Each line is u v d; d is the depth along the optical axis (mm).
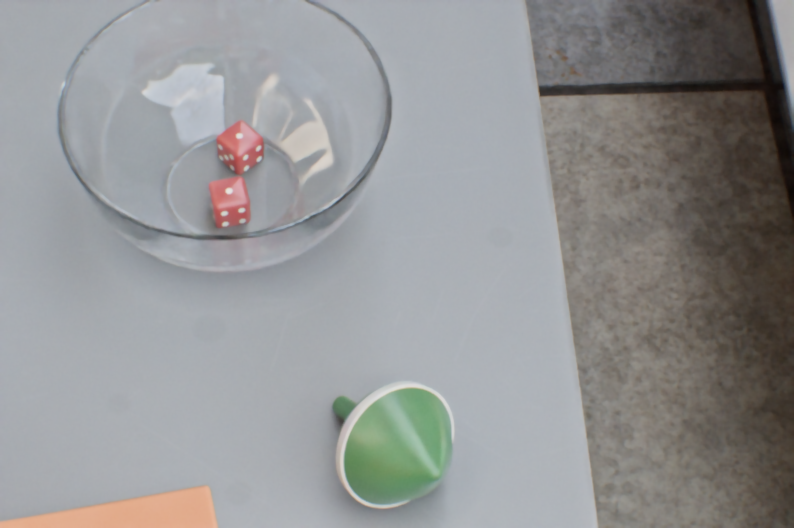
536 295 860
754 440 1822
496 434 819
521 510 799
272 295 857
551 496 803
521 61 937
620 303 1908
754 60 2092
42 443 812
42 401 823
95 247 869
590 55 2091
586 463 812
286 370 835
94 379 830
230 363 836
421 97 922
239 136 880
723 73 2080
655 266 1934
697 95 2062
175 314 850
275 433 817
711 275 1929
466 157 903
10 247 868
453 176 896
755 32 2122
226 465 808
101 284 858
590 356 1872
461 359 840
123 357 837
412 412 773
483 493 803
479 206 887
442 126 913
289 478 805
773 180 1999
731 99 2060
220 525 792
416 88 926
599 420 1832
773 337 1888
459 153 904
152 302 853
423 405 777
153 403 824
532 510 799
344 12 952
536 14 2122
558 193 1983
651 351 1877
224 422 820
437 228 879
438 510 798
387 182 893
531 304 857
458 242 875
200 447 812
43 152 899
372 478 772
